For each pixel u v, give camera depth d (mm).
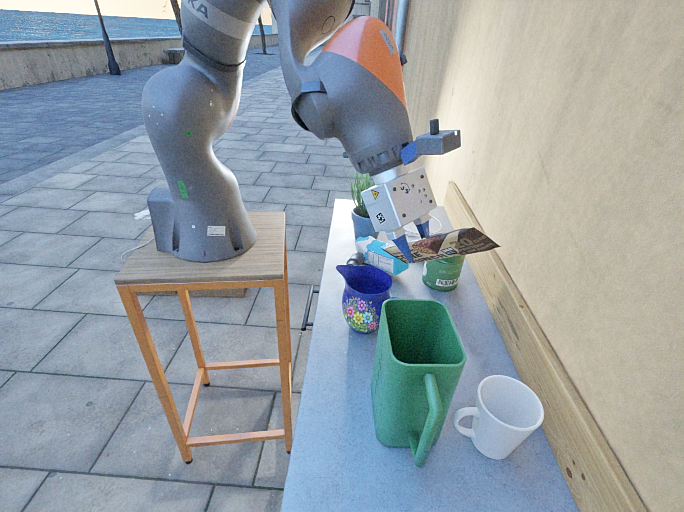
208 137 795
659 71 422
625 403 437
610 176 490
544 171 662
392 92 480
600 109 520
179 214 889
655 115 423
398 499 478
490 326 774
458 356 469
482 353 706
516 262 747
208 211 879
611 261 477
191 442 1251
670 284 388
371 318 684
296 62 482
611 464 432
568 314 561
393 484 493
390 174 522
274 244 1013
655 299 405
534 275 672
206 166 819
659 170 412
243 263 925
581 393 518
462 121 1207
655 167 418
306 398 601
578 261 546
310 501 471
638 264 433
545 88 680
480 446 529
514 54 830
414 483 496
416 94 2241
